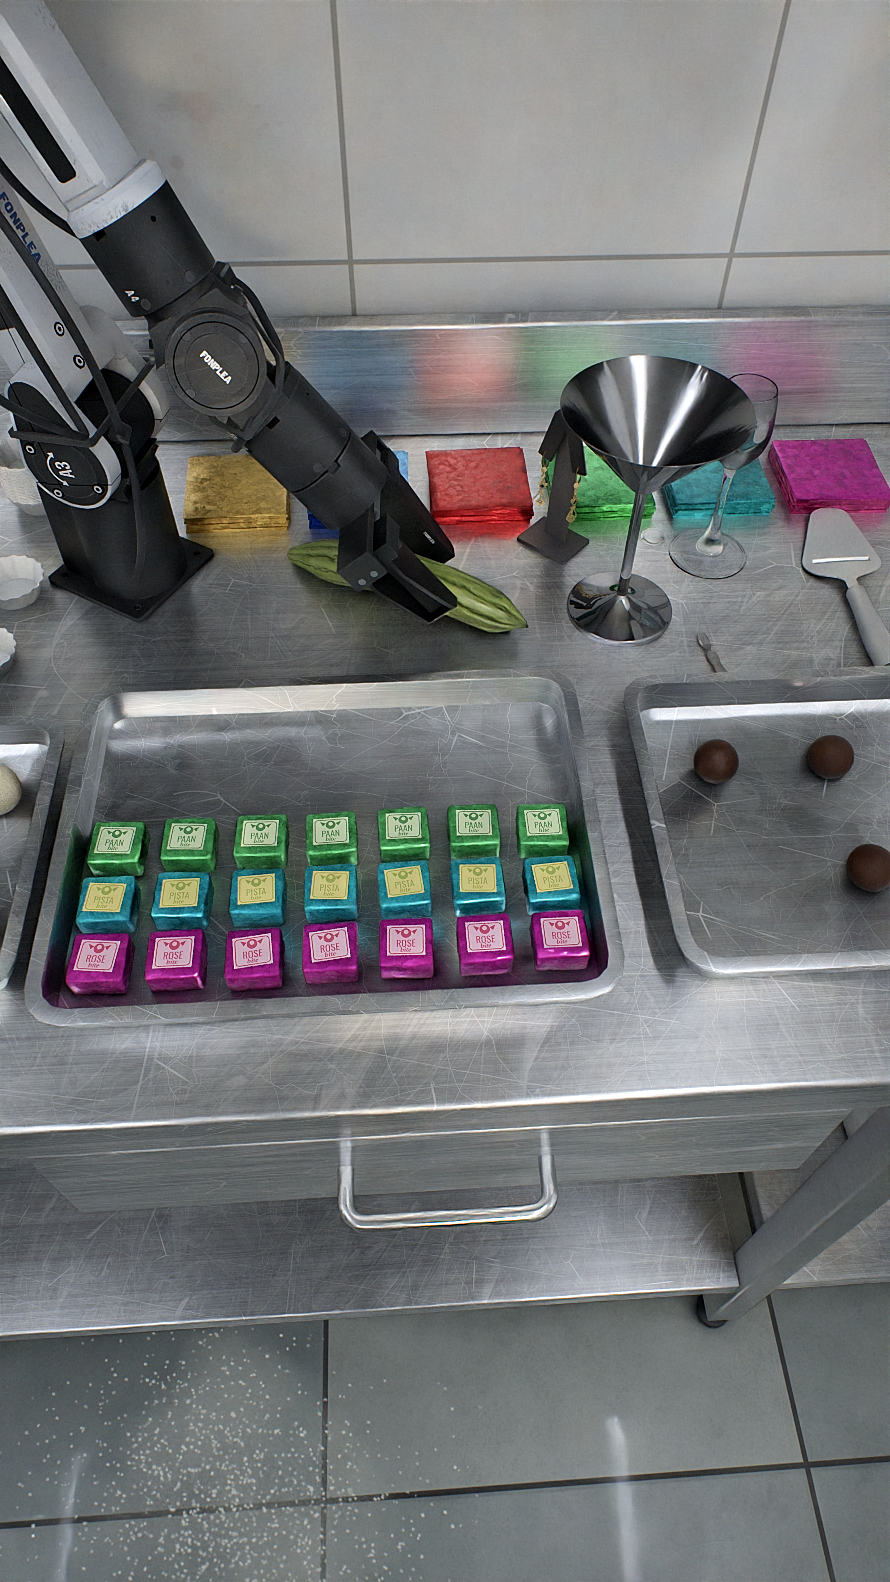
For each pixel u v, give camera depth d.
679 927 0.558
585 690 0.705
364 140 0.717
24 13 0.485
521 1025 0.554
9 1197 1.109
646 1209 1.110
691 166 0.744
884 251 0.803
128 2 0.646
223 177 0.731
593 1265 1.075
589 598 0.750
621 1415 1.182
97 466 0.641
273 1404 1.184
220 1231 1.091
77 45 0.662
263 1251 1.079
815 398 0.879
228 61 0.675
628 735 0.681
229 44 0.667
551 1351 1.221
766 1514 1.126
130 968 0.561
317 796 0.642
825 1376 1.208
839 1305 1.255
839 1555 1.105
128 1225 1.094
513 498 0.808
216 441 0.877
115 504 0.685
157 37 0.662
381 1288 1.059
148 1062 0.539
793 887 0.606
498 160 0.733
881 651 0.709
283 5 0.652
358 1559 1.098
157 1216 1.099
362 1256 1.078
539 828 0.607
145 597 0.750
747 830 0.630
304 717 0.679
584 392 0.646
